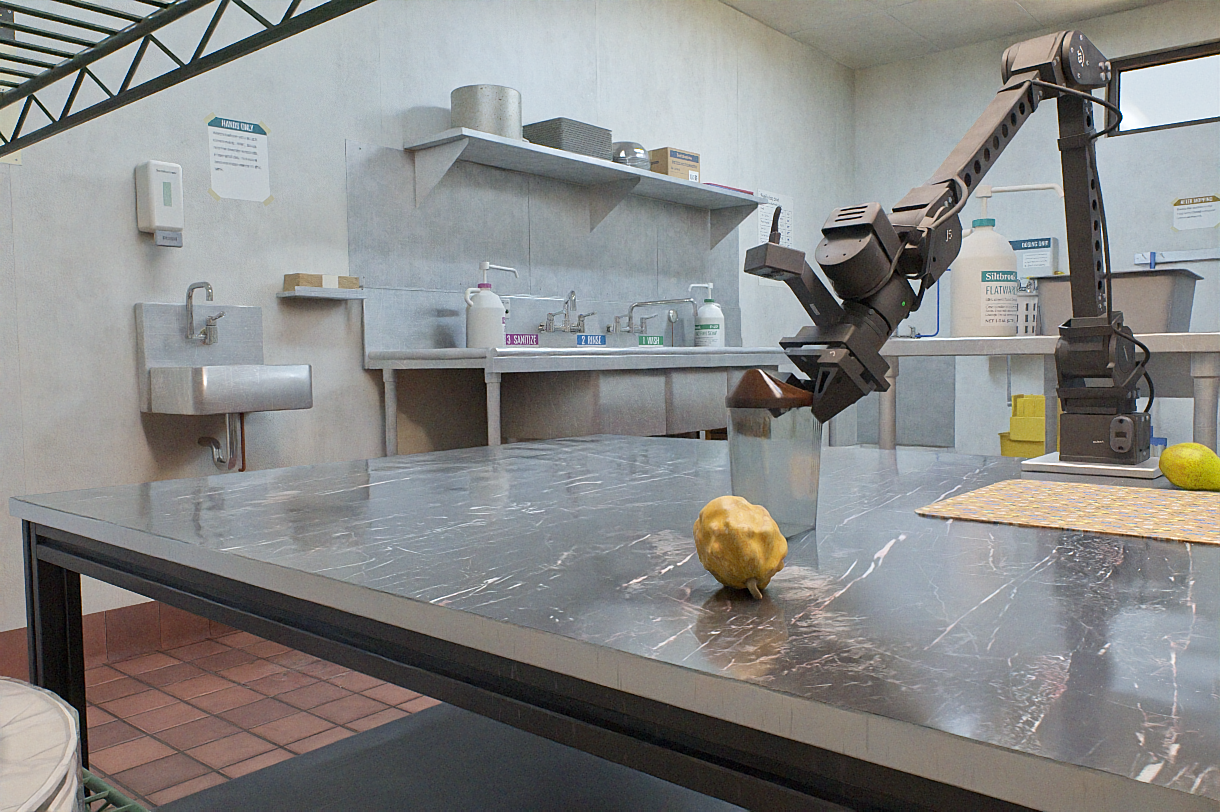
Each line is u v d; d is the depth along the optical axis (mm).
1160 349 1834
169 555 905
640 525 931
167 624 2882
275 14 3113
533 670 597
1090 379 2710
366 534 904
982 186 2277
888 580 691
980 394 5987
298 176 3193
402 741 1556
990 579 689
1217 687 463
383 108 3451
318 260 3260
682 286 4918
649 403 3672
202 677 2598
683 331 4881
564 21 4183
